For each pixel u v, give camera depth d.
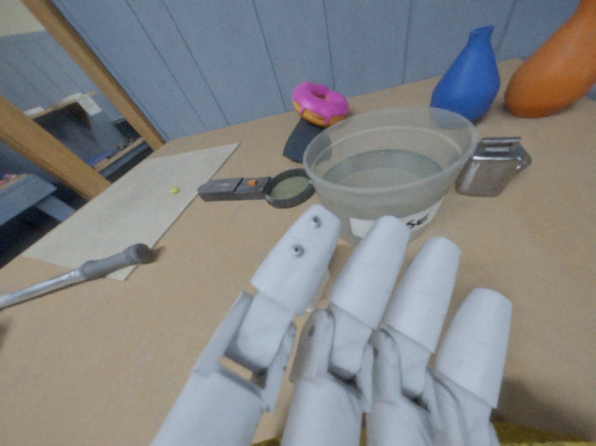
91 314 0.215
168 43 0.441
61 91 1.546
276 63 0.416
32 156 1.000
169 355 0.157
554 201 0.148
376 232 0.051
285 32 0.373
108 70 0.532
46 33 1.470
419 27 0.323
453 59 0.342
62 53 1.547
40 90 1.449
